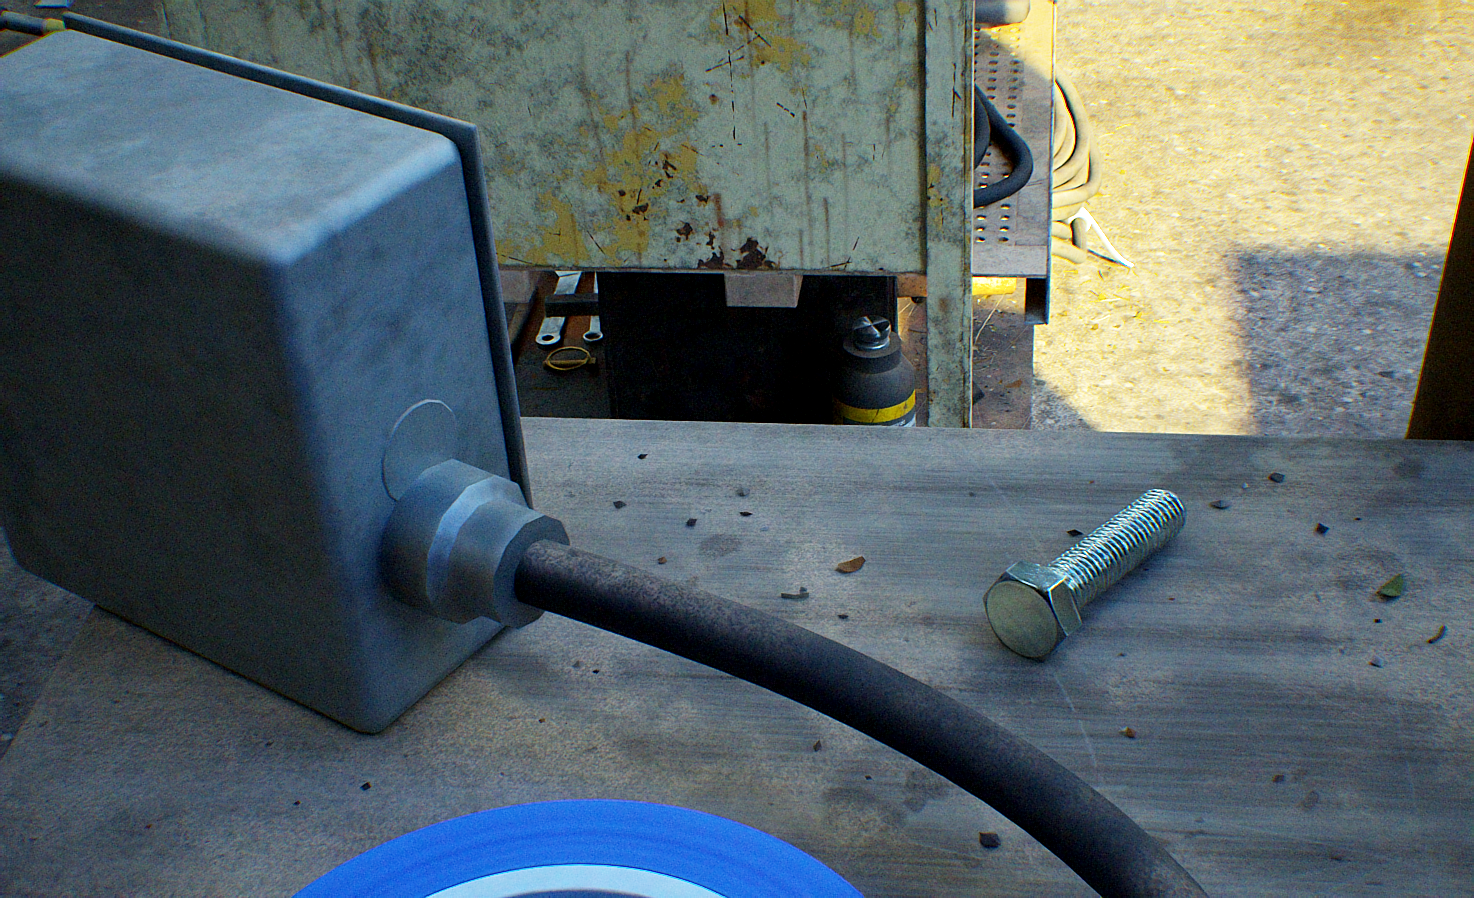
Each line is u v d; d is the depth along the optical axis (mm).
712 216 1468
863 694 404
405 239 411
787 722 449
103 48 461
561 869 353
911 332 2203
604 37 1404
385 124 421
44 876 424
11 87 447
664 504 517
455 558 426
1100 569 467
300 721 458
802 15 1377
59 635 2112
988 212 1539
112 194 406
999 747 394
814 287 1896
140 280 410
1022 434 533
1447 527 492
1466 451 516
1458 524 492
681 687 461
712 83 1412
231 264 390
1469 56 3023
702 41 1396
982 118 1624
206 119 428
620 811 364
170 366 420
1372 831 414
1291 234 2633
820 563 494
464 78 1434
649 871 352
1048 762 392
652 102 1426
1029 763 391
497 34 1412
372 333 411
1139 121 2913
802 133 1424
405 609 444
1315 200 2701
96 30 471
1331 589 476
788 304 1501
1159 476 515
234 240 389
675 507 515
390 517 431
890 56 1385
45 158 419
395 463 427
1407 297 2495
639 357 1938
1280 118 2896
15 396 463
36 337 445
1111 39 3139
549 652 473
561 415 2112
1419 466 512
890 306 1906
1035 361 2426
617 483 525
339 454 413
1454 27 3106
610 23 1398
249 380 406
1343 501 502
